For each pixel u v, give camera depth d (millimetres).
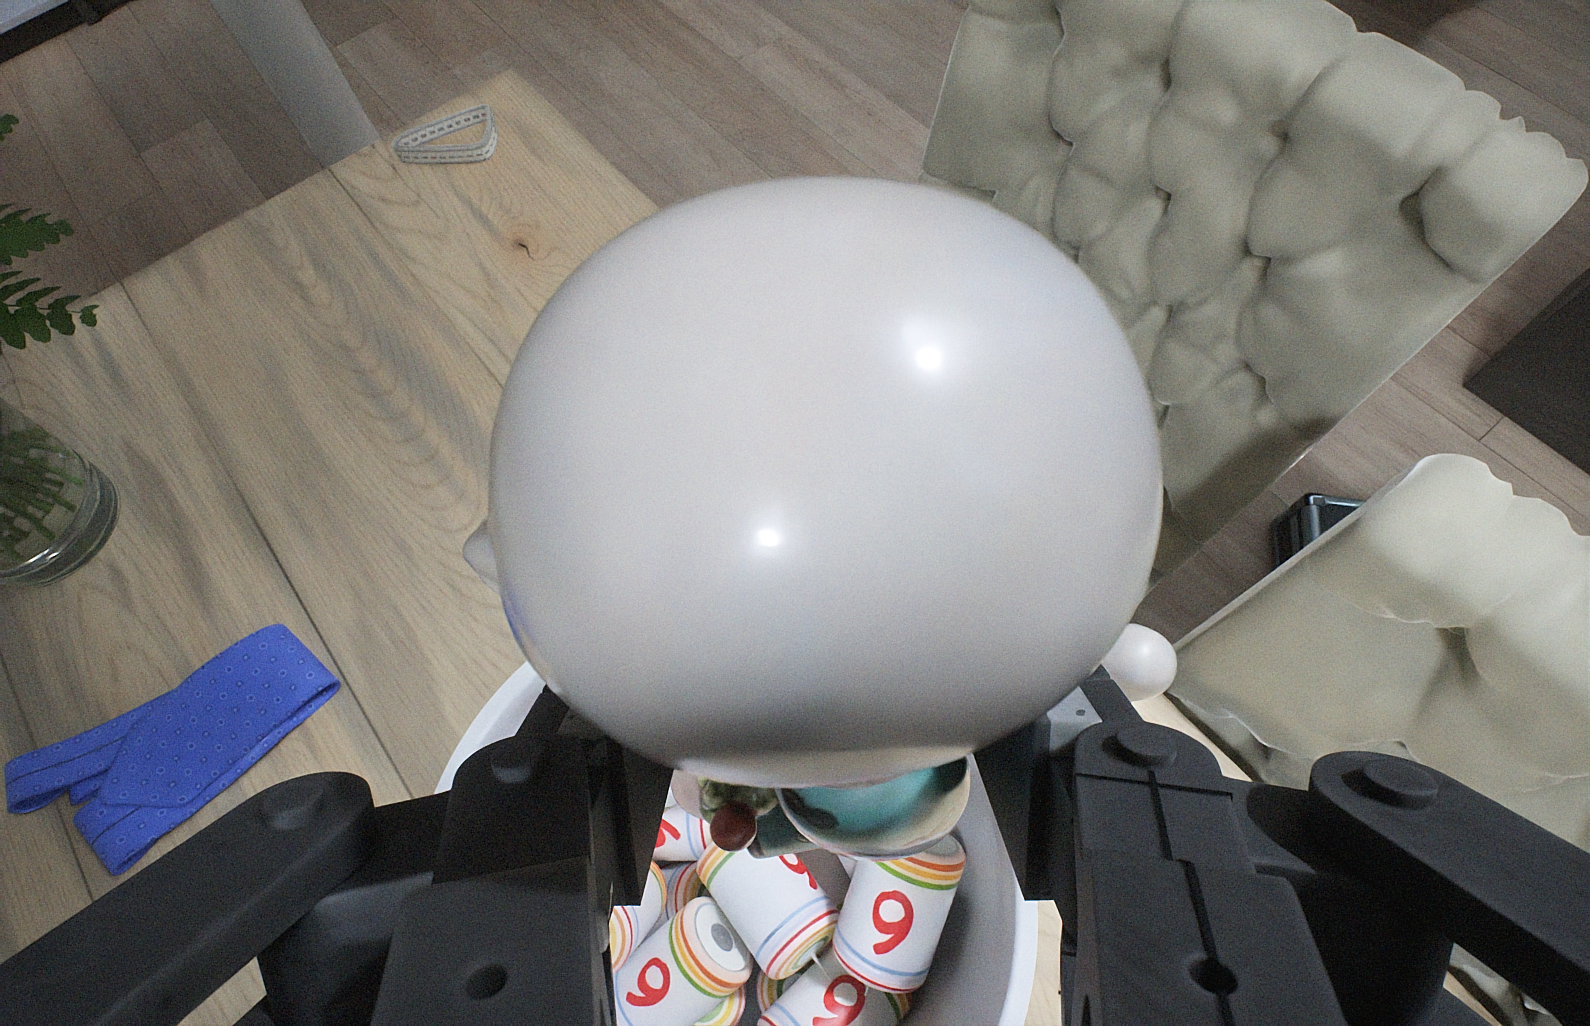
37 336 487
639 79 2090
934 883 389
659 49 2136
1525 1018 557
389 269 844
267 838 68
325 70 1156
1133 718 89
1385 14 2044
